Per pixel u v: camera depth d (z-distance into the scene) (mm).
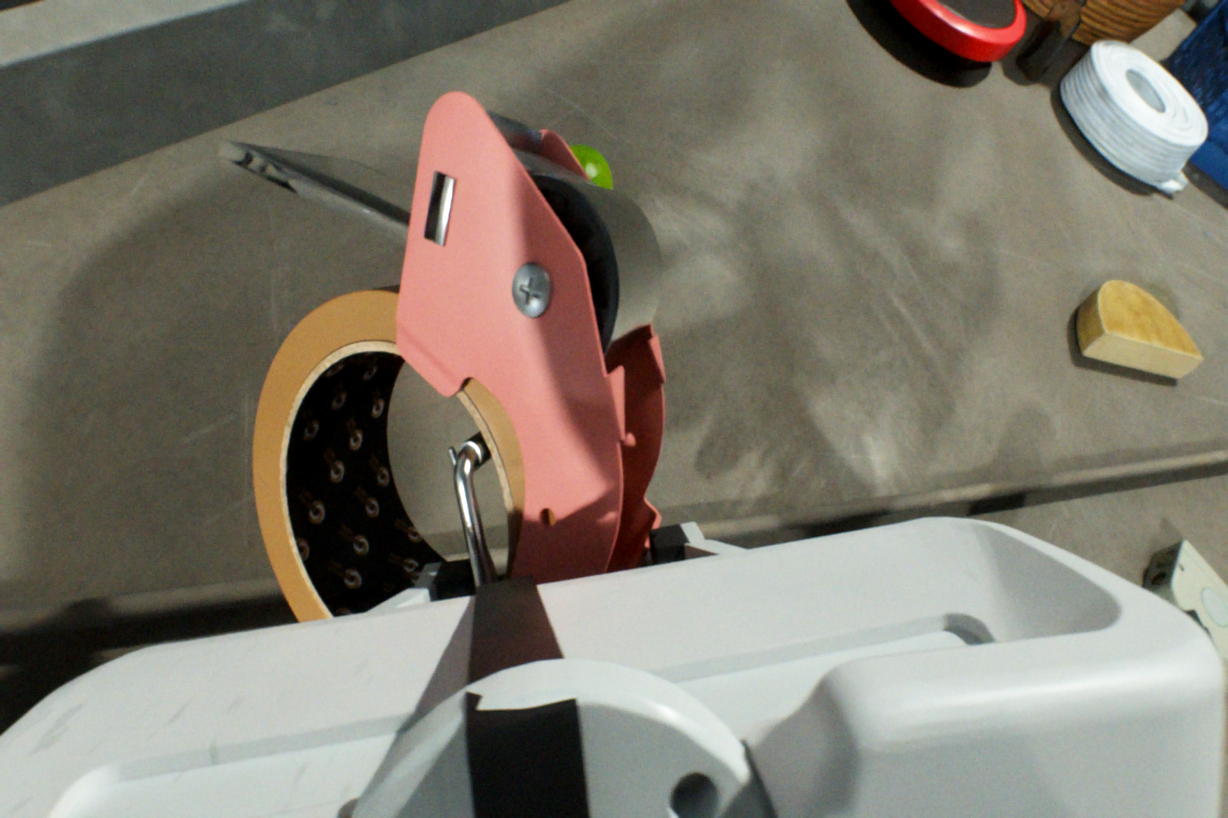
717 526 382
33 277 346
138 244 372
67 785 85
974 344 555
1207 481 569
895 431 484
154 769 90
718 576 123
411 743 69
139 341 348
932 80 735
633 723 69
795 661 99
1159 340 588
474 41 533
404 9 471
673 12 638
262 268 389
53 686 275
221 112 417
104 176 384
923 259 585
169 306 362
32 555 293
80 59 342
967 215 637
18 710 268
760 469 433
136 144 390
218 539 319
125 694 106
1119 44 805
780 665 99
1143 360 597
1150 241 725
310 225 412
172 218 385
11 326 332
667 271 485
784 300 509
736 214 536
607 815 70
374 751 90
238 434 343
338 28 441
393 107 476
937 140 681
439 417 382
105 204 376
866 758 64
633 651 102
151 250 373
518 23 560
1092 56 770
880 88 692
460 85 506
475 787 63
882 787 64
